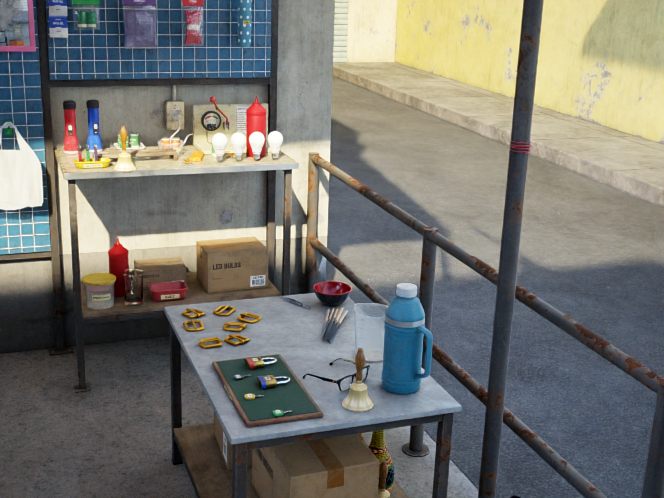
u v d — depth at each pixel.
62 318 4.008
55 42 3.661
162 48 3.806
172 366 3.092
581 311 4.724
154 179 4.004
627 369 2.144
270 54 3.964
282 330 2.911
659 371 4.070
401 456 3.310
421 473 3.207
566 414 3.660
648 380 2.080
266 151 3.866
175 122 3.925
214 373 2.604
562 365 4.095
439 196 6.830
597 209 6.634
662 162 7.595
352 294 4.841
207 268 3.845
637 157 7.751
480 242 5.785
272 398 2.444
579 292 4.989
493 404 2.547
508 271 2.429
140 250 4.077
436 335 4.365
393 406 2.454
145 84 3.836
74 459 3.215
